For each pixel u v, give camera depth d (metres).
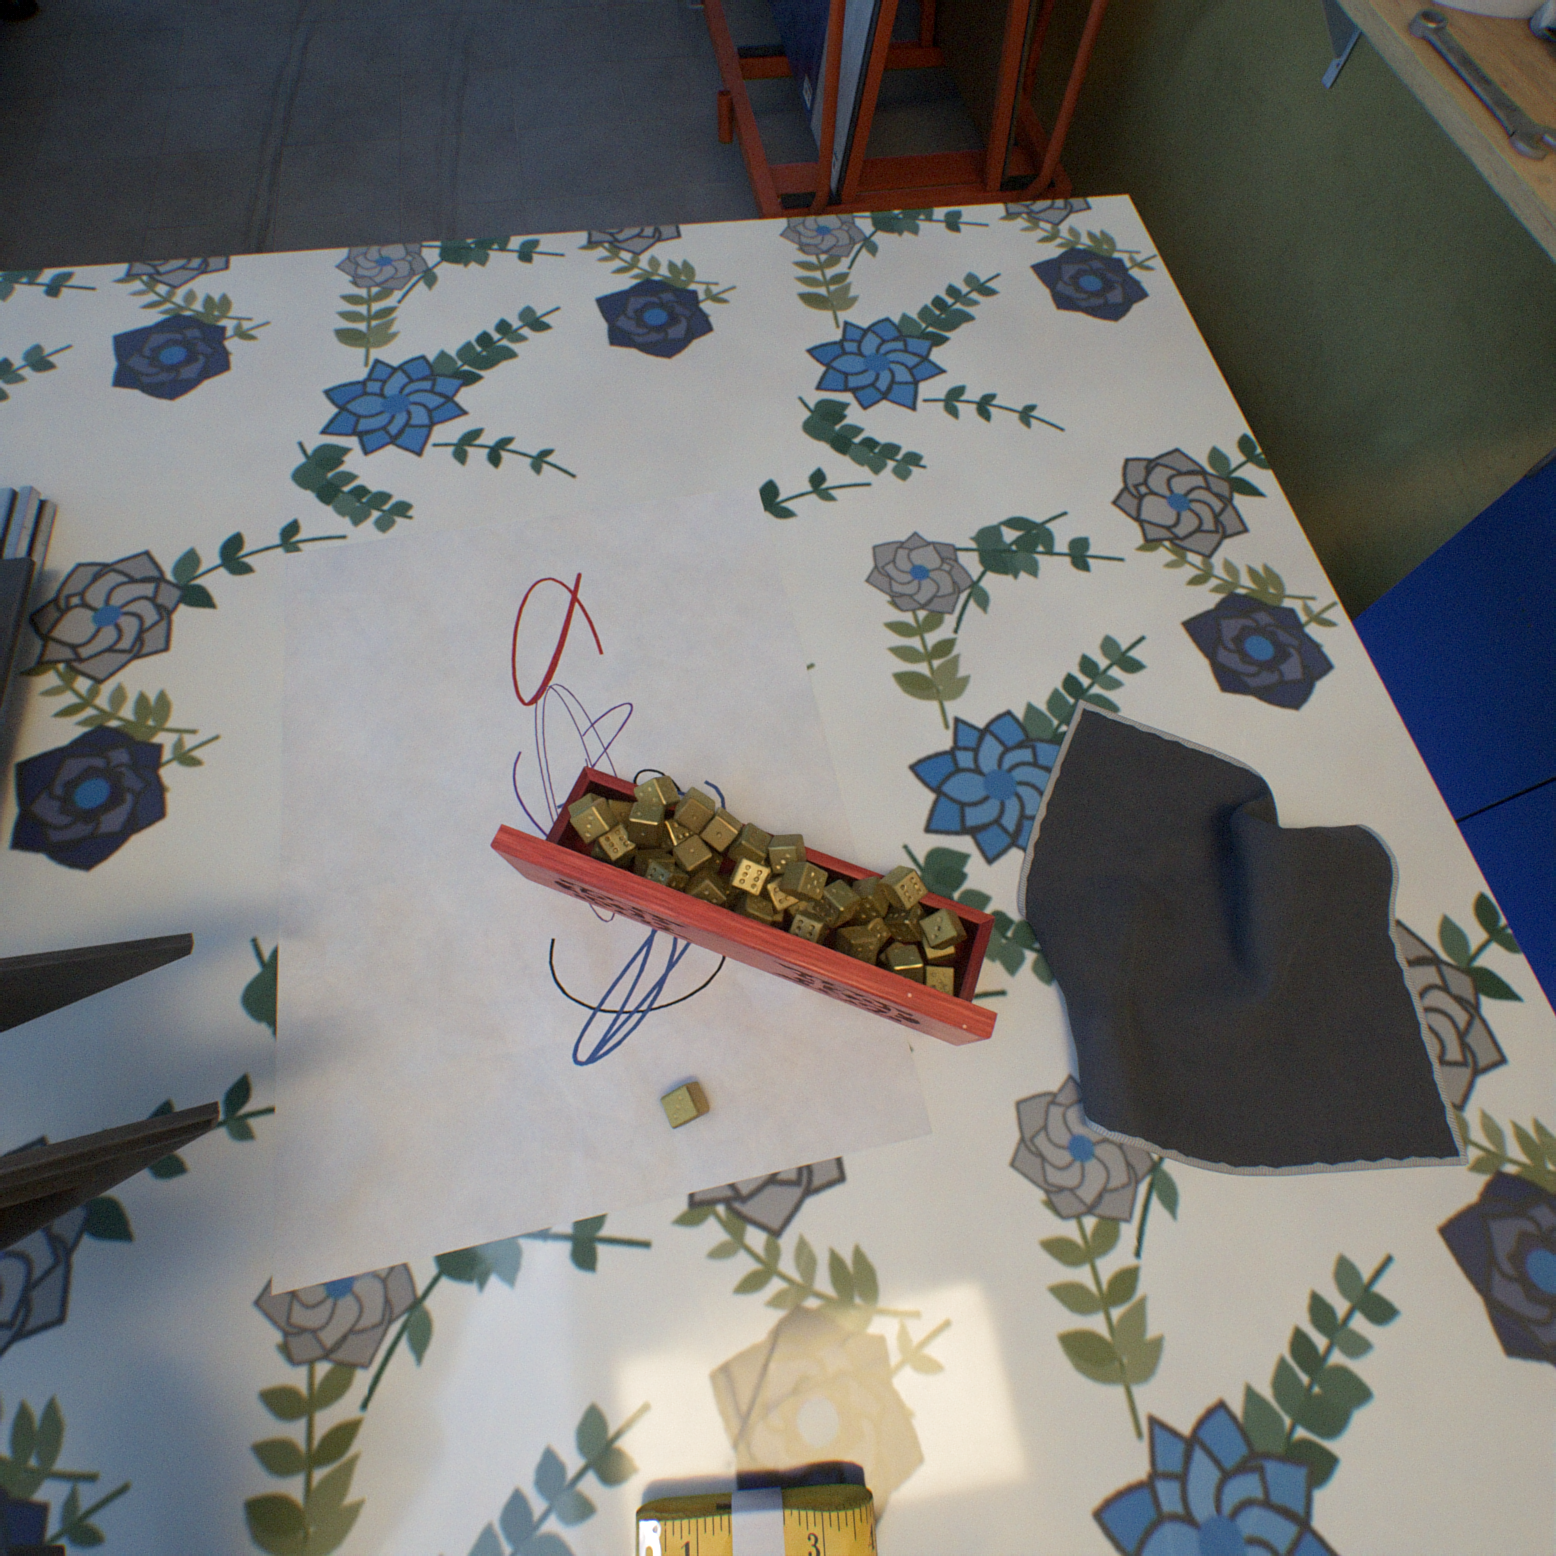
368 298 0.616
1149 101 1.639
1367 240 1.216
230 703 0.477
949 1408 0.354
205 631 0.496
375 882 0.437
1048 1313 0.369
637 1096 0.399
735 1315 0.365
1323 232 1.289
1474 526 0.758
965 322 0.627
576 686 0.489
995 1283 0.373
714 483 0.555
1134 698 0.499
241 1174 0.381
